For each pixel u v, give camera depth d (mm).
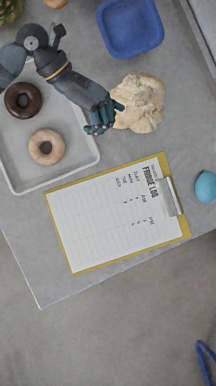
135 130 1628
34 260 1734
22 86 1665
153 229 1738
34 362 2672
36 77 1696
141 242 1739
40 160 1683
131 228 1735
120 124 1609
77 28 1694
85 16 1693
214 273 2679
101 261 1738
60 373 2680
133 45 1578
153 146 1726
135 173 1725
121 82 1710
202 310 2688
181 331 2691
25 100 1699
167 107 1720
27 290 2648
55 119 1706
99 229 1731
